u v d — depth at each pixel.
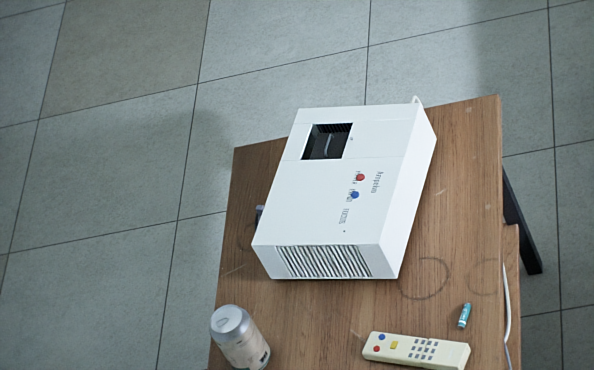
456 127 2.946
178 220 3.655
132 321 3.511
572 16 3.643
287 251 2.873
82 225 3.748
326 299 2.797
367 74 3.745
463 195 2.840
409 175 2.813
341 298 2.788
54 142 3.963
